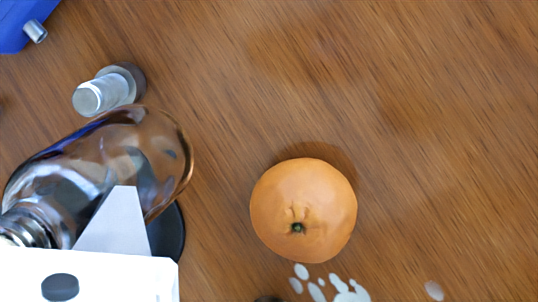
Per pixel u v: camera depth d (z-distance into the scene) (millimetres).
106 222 151
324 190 346
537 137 332
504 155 340
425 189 361
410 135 358
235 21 386
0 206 189
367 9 353
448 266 365
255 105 392
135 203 161
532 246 344
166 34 407
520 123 334
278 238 357
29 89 462
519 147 336
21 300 99
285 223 348
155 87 419
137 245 138
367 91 363
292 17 371
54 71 449
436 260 367
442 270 366
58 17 438
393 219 372
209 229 424
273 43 379
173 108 416
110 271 104
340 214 344
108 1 420
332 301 399
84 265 106
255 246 413
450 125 348
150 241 430
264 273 414
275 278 412
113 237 143
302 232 347
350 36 360
